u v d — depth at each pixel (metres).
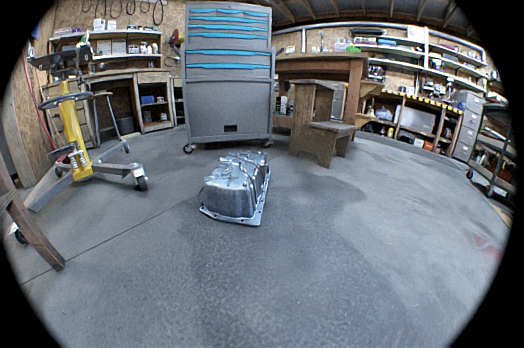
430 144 1.607
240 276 0.294
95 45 1.041
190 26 0.675
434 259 0.238
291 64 1.167
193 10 0.623
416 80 1.775
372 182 0.685
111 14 0.958
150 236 0.369
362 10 1.784
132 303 0.193
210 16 0.674
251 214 0.450
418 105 1.916
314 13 2.392
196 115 0.915
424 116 1.591
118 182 0.626
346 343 0.145
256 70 0.879
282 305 0.234
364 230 0.402
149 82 1.538
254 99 0.966
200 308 0.221
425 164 1.001
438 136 1.454
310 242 0.381
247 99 0.954
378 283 0.241
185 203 0.523
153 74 1.534
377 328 0.151
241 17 0.720
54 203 0.385
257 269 0.312
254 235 0.407
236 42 0.806
